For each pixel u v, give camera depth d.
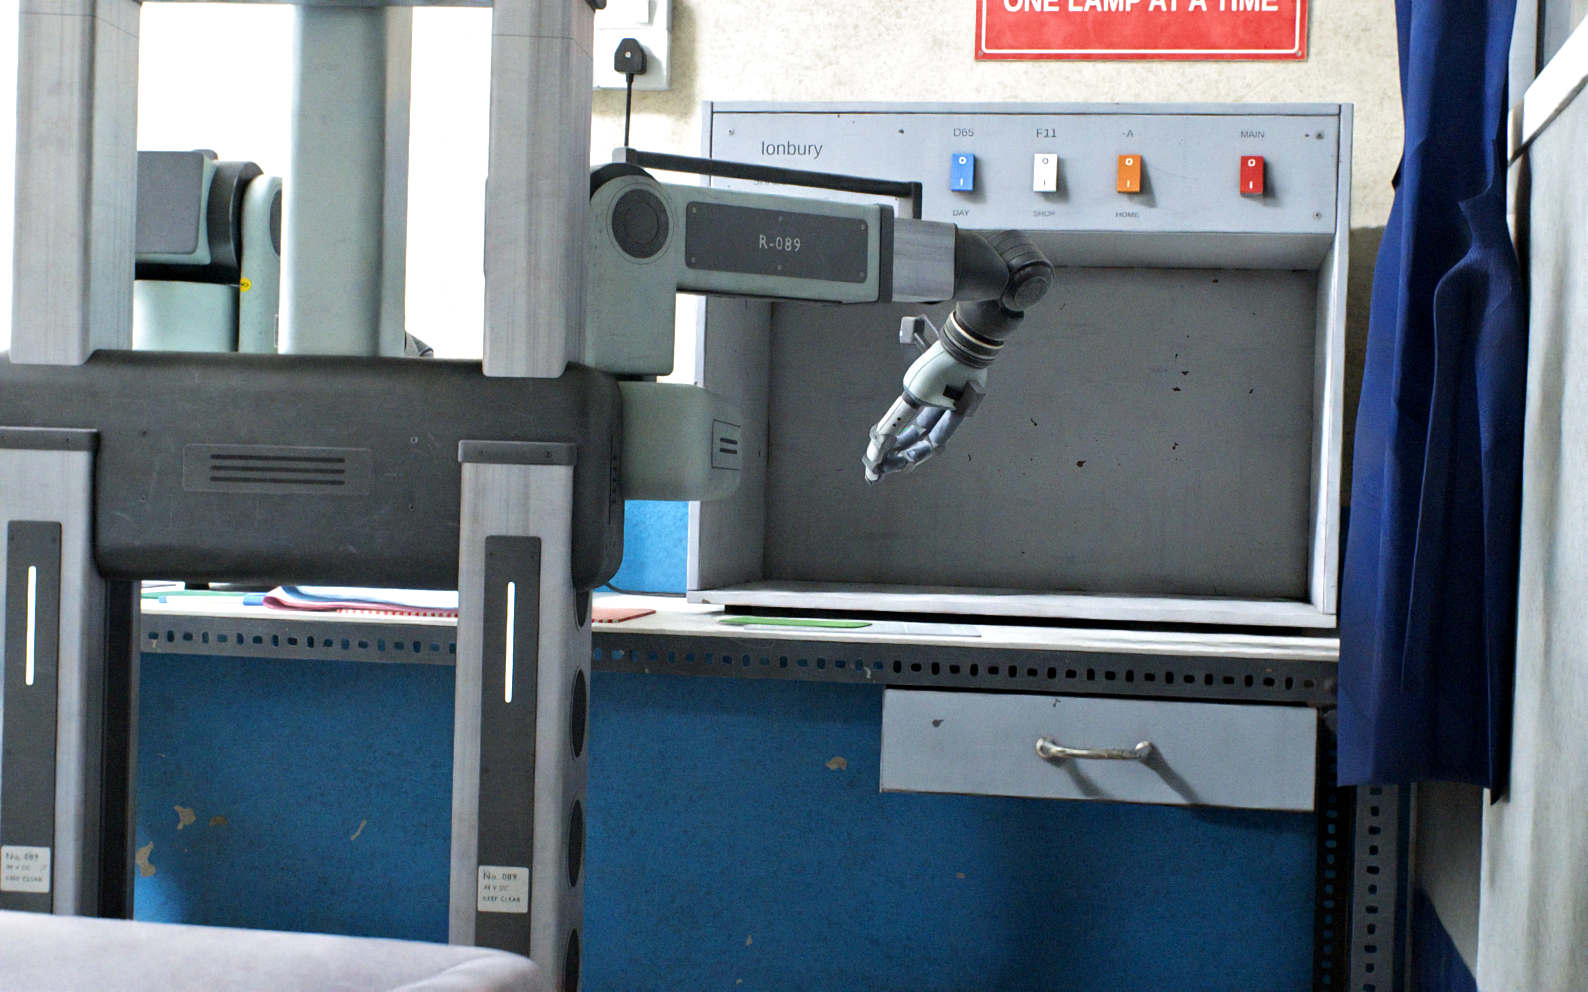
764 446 3.079
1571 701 1.801
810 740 3.186
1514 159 2.237
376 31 1.862
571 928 1.785
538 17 1.739
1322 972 3.042
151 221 1.968
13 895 1.760
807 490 3.096
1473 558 2.188
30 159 1.768
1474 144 2.173
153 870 3.336
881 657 2.404
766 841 3.197
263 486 1.753
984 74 3.137
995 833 3.148
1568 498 1.849
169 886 3.333
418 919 3.276
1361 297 3.064
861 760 3.175
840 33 3.166
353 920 3.291
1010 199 2.645
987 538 3.059
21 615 1.756
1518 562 2.127
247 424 1.754
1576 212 1.856
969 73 3.140
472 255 3.251
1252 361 3.003
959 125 2.653
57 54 1.765
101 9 1.775
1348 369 3.068
